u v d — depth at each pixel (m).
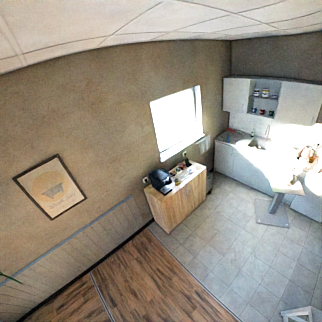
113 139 1.638
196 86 2.257
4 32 0.387
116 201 2.000
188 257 2.127
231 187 3.076
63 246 1.682
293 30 1.335
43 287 1.658
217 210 2.697
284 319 1.214
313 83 1.574
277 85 2.091
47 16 0.392
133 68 1.461
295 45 1.628
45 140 1.197
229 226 2.400
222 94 2.681
